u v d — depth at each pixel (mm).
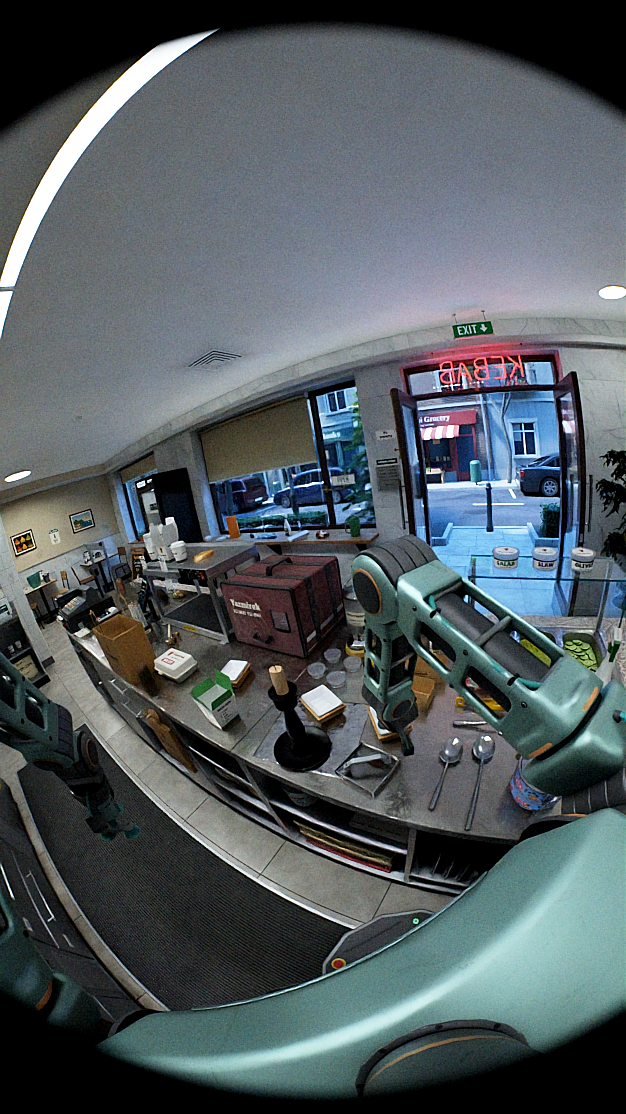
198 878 861
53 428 2291
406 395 2306
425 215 712
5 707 146
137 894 691
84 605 1785
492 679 222
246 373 2822
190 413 3788
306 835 921
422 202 626
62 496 4795
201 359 2117
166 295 1086
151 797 1324
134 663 1102
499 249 876
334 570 1352
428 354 2234
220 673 898
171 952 427
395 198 617
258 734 825
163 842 1036
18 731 174
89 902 539
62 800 1138
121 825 309
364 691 517
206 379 2688
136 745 1744
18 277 410
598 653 809
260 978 380
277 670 659
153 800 1305
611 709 152
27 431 1982
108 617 1813
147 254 714
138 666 1118
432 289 1429
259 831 1156
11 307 535
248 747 776
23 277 430
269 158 373
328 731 808
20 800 996
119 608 2007
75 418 2308
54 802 1099
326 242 934
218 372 2579
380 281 1346
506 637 253
